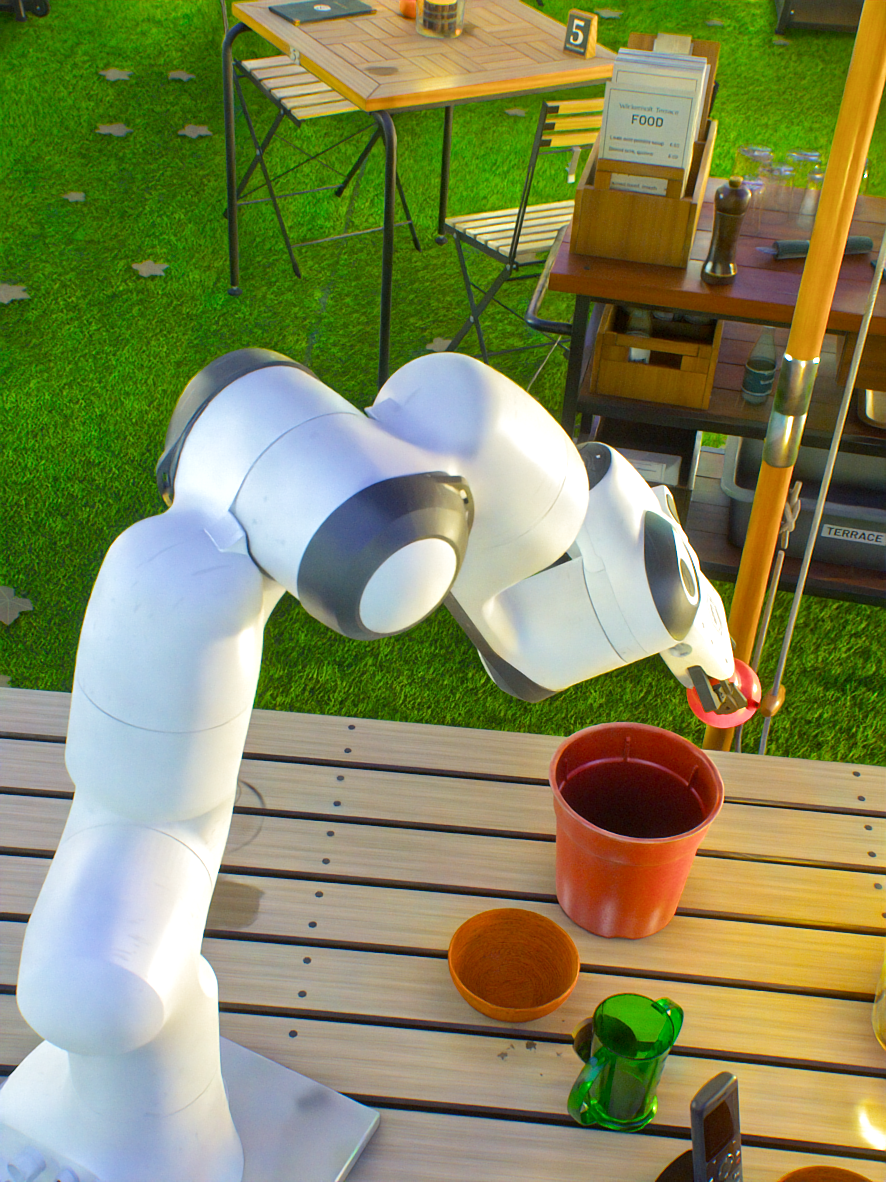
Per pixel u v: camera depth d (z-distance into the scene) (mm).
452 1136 1352
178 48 5905
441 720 2934
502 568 1071
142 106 5423
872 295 1782
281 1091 1357
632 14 6570
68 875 1033
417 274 4504
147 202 4787
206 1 6387
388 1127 1356
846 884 1617
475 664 3078
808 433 2864
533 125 5515
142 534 914
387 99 3468
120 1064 1121
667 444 3413
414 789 1690
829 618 3276
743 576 2039
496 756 1740
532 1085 1397
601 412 2919
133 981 986
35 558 3280
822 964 1530
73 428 3711
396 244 4658
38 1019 996
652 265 2790
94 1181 1190
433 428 953
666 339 3108
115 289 4298
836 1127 1384
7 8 5983
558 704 3000
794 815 1694
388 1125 1357
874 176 5285
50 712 1758
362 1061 1407
